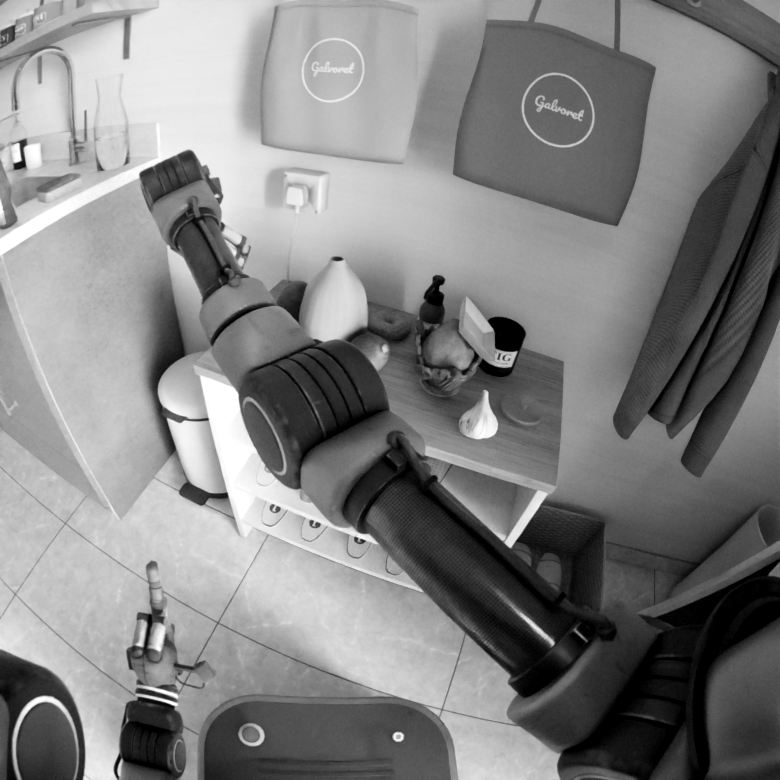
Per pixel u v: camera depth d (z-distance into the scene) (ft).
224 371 1.289
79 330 2.719
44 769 0.377
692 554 3.682
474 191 2.444
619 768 0.467
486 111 1.914
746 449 2.757
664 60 1.530
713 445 2.177
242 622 3.279
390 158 2.237
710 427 2.176
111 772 1.961
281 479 1.186
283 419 1.027
